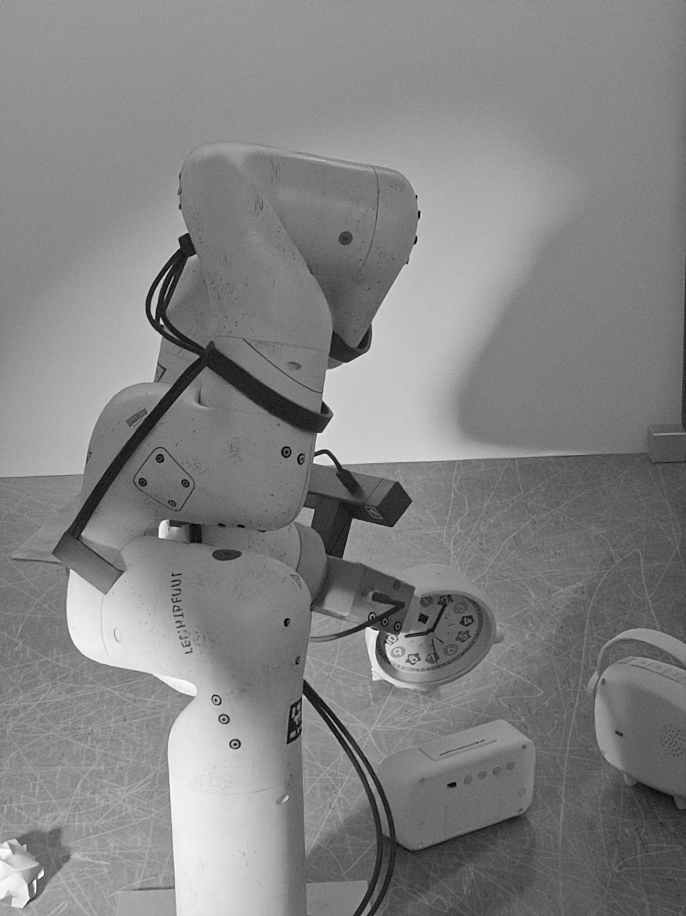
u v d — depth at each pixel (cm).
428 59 260.9
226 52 259.6
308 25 259.0
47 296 267.8
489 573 244.0
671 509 260.1
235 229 161.2
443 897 182.7
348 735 170.5
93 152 262.6
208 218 162.5
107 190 264.1
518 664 222.8
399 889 184.0
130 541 165.9
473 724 211.0
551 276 269.9
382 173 169.7
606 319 272.0
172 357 177.0
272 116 262.2
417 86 261.9
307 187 166.5
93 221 265.2
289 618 160.6
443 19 259.6
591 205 267.4
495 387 274.1
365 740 208.5
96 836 193.2
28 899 182.3
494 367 273.2
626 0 259.8
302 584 162.9
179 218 265.5
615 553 248.4
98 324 269.2
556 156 265.3
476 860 188.0
